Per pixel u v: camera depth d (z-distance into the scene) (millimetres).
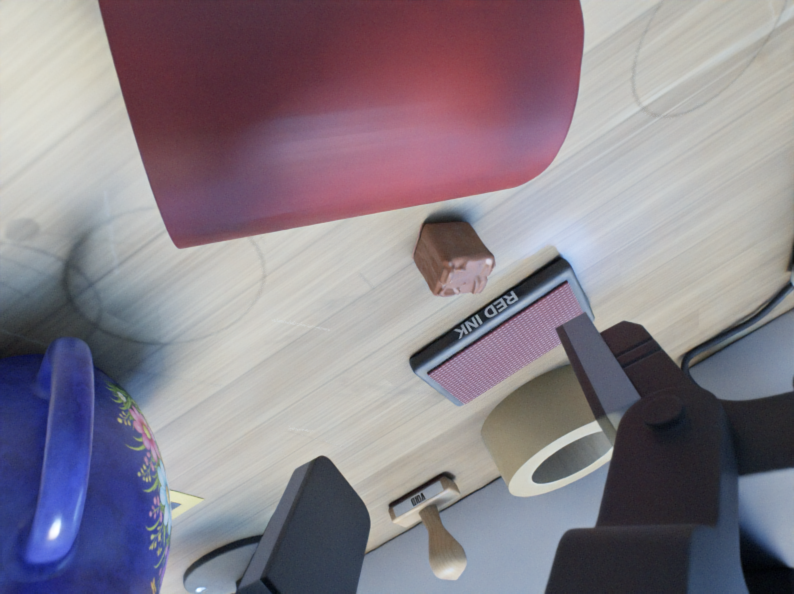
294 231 223
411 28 108
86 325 220
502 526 504
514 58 117
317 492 115
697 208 314
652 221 308
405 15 107
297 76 104
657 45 219
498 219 261
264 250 224
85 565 164
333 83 106
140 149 100
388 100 111
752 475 56
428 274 243
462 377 330
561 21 118
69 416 145
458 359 313
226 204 116
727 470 54
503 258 284
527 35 116
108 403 207
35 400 189
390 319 288
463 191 144
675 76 235
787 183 329
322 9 102
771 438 58
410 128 117
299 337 272
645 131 253
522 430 388
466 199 244
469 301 301
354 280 256
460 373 326
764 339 478
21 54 147
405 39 108
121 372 246
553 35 118
